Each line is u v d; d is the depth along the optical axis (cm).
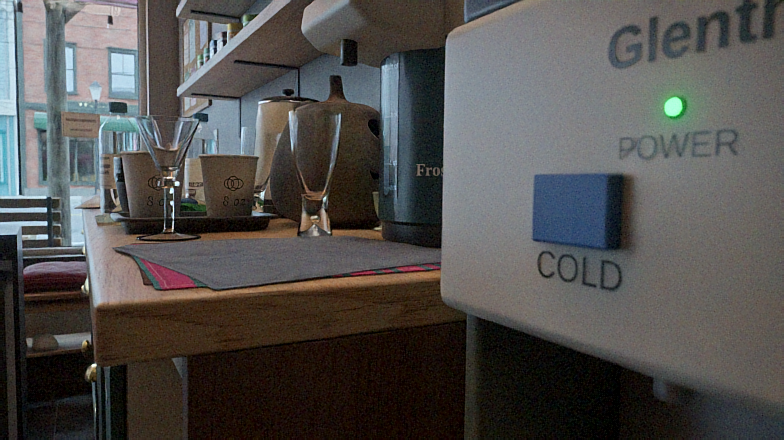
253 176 76.3
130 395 74.7
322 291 34.9
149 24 346.9
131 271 39.3
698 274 16.7
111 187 100.7
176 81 356.5
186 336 31.2
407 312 38.0
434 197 55.4
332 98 83.3
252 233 69.7
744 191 15.5
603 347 19.8
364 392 36.8
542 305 22.4
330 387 35.6
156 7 348.1
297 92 164.8
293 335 34.2
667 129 17.5
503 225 24.3
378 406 37.4
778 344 14.8
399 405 38.2
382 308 37.1
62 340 287.6
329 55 144.5
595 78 19.9
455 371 40.3
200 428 31.9
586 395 33.7
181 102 350.5
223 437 32.5
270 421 33.8
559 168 21.4
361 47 57.5
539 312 22.5
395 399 38.0
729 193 15.9
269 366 33.6
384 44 55.5
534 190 21.7
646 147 18.1
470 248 26.4
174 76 355.7
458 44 26.9
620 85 19.0
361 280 36.9
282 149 79.7
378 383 37.3
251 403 33.2
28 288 263.1
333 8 52.3
